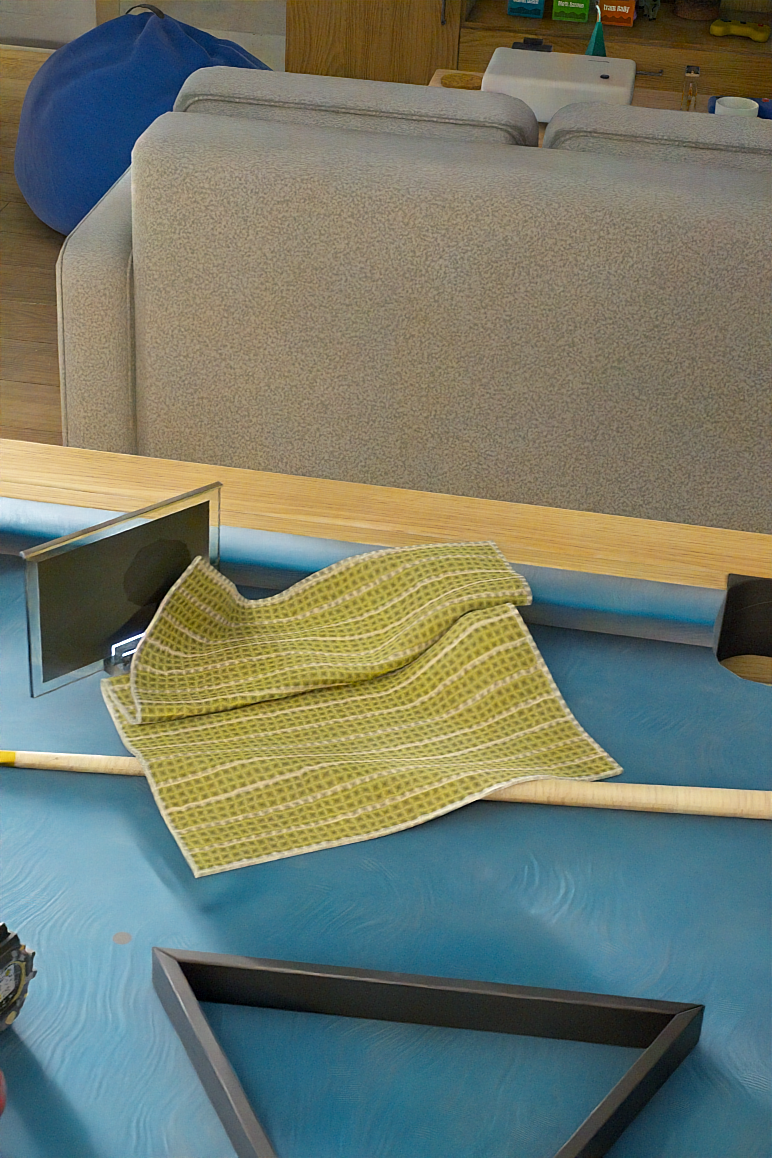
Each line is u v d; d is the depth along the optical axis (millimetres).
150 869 1264
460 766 1354
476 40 4900
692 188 2533
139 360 2781
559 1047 1144
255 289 2675
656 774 1382
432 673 1445
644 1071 1086
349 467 2792
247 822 1307
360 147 2605
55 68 4185
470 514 1612
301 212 2608
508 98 2681
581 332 2629
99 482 1627
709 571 1554
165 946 1201
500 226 2572
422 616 1478
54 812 1310
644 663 1507
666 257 2555
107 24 4125
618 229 2547
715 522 2736
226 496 1617
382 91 2683
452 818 1327
